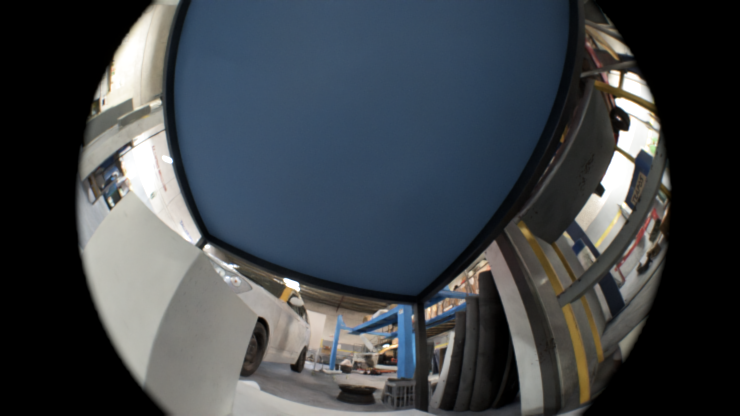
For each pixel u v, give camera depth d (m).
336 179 0.411
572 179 0.310
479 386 0.446
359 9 0.182
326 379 2.034
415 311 0.714
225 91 0.267
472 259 0.508
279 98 0.296
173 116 0.266
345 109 0.313
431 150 0.352
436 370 1.671
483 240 0.457
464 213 0.446
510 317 0.553
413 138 0.340
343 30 0.212
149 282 0.053
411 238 0.515
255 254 0.670
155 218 0.104
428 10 0.172
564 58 0.127
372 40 0.226
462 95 0.273
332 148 0.365
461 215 0.451
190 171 0.414
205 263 0.128
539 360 0.236
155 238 0.089
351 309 13.342
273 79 0.268
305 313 3.085
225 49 0.195
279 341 1.468
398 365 1.518
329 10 0.181
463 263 0.522
